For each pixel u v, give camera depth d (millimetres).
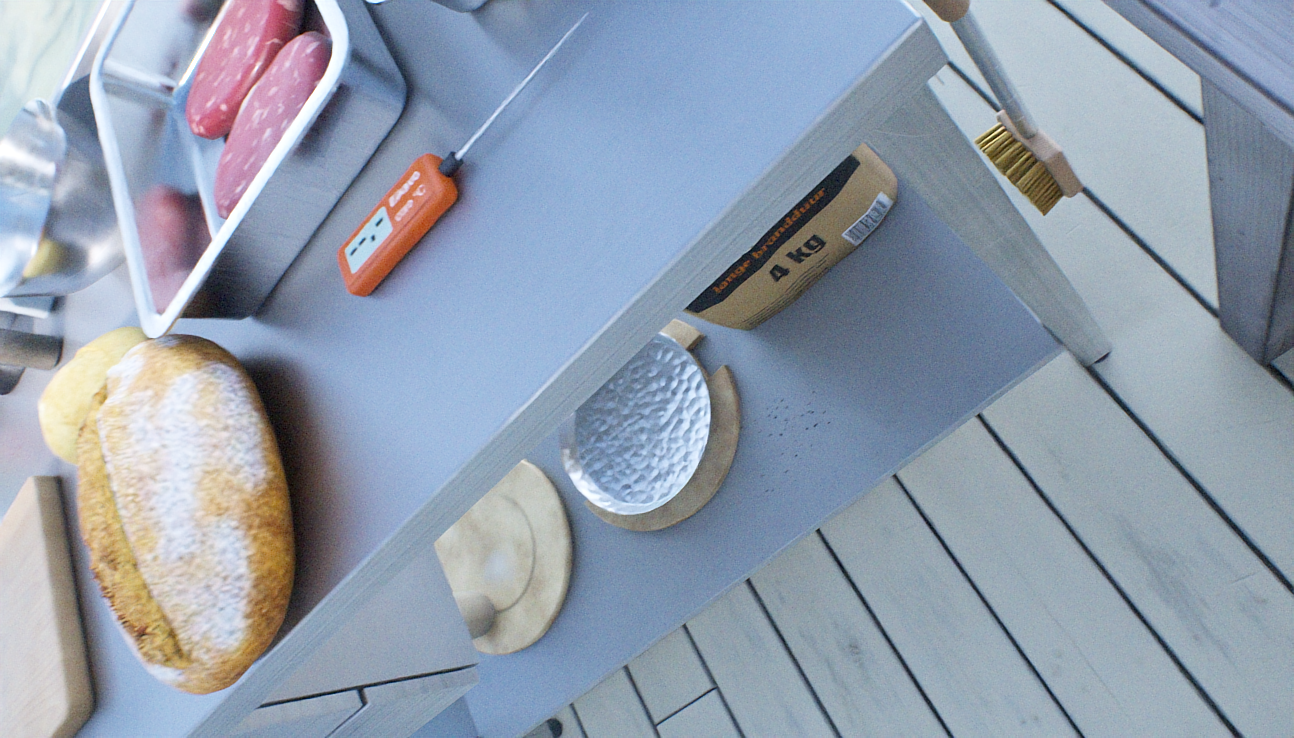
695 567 1126
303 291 563
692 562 1130
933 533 1140
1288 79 271
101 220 690
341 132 499
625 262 394
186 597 475
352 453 504
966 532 1108
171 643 487
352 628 800
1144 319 1015
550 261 424
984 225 546
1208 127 460
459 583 1378
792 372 1078
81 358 672
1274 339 808
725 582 1095
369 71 484
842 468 1019
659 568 1161
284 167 498
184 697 589
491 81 472
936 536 1141
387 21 546
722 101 372
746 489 1095
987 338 935
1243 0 281
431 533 493
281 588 500
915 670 1124
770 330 1106
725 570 1098
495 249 451
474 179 469
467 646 889
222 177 604
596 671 1203
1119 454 1012
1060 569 1034
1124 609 987
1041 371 1079
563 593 1246
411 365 481
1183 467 994
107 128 654
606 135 412
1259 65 276
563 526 1259
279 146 481
